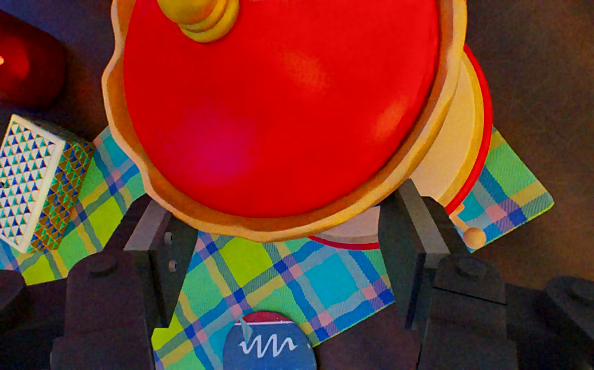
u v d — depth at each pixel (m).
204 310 0.266
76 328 0.069
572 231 0.202
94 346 0.060
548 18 0.209
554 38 0.208
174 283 0.104
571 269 0.202
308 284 0.244
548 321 0.079
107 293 0.076
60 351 0.059
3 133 0.334
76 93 0.310
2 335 0.074
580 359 0.077
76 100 0.310
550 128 0.207
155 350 0.278
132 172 0.289
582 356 0.072
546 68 0.208
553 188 0.205
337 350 0.238
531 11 0.211
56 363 0.058
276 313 0.247
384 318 0.230
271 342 0.245
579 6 0.205
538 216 0.207
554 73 0.207
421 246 0.092
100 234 0.297
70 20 0.314
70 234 0.306
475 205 0.216
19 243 0.282
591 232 0.199
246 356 0.250
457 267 0.083
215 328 0.263
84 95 0.307
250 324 0.250
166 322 0.099
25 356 0.078
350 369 0.235
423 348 0.065
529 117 0.210
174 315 0.274
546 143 0.207
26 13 0.330
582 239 0.201
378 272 0.231
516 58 0.213
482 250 0.215
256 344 0.248
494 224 0.213
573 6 0.205
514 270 0.210
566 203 0.203
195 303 0.269
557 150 0.205
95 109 0.303
